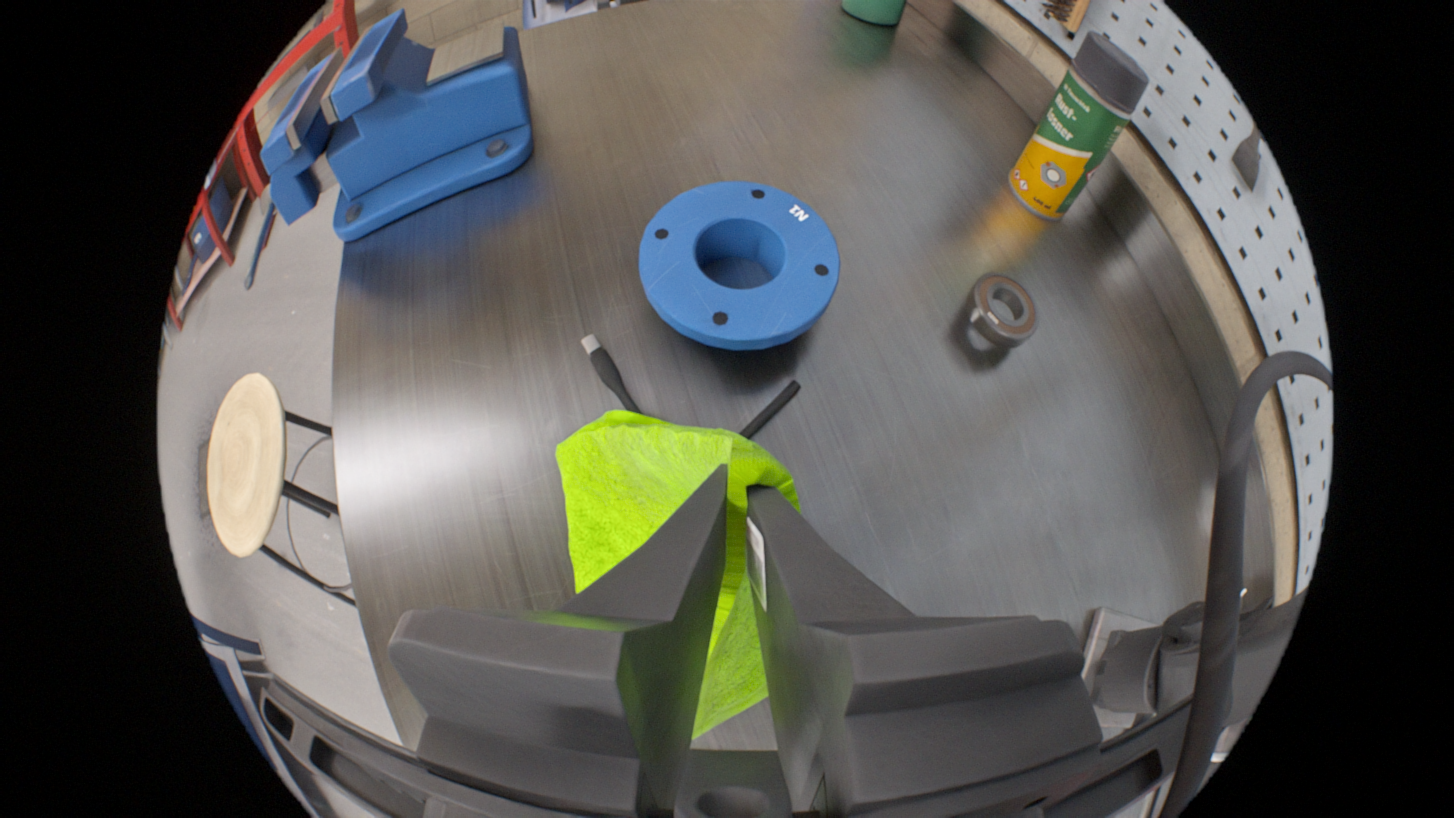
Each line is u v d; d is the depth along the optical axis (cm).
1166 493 32.9
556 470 30.4
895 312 35.7
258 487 54.1
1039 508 31.8
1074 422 34.1
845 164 40.3
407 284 33.8
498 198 36.9
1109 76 24.5
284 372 121.5
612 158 38.8
